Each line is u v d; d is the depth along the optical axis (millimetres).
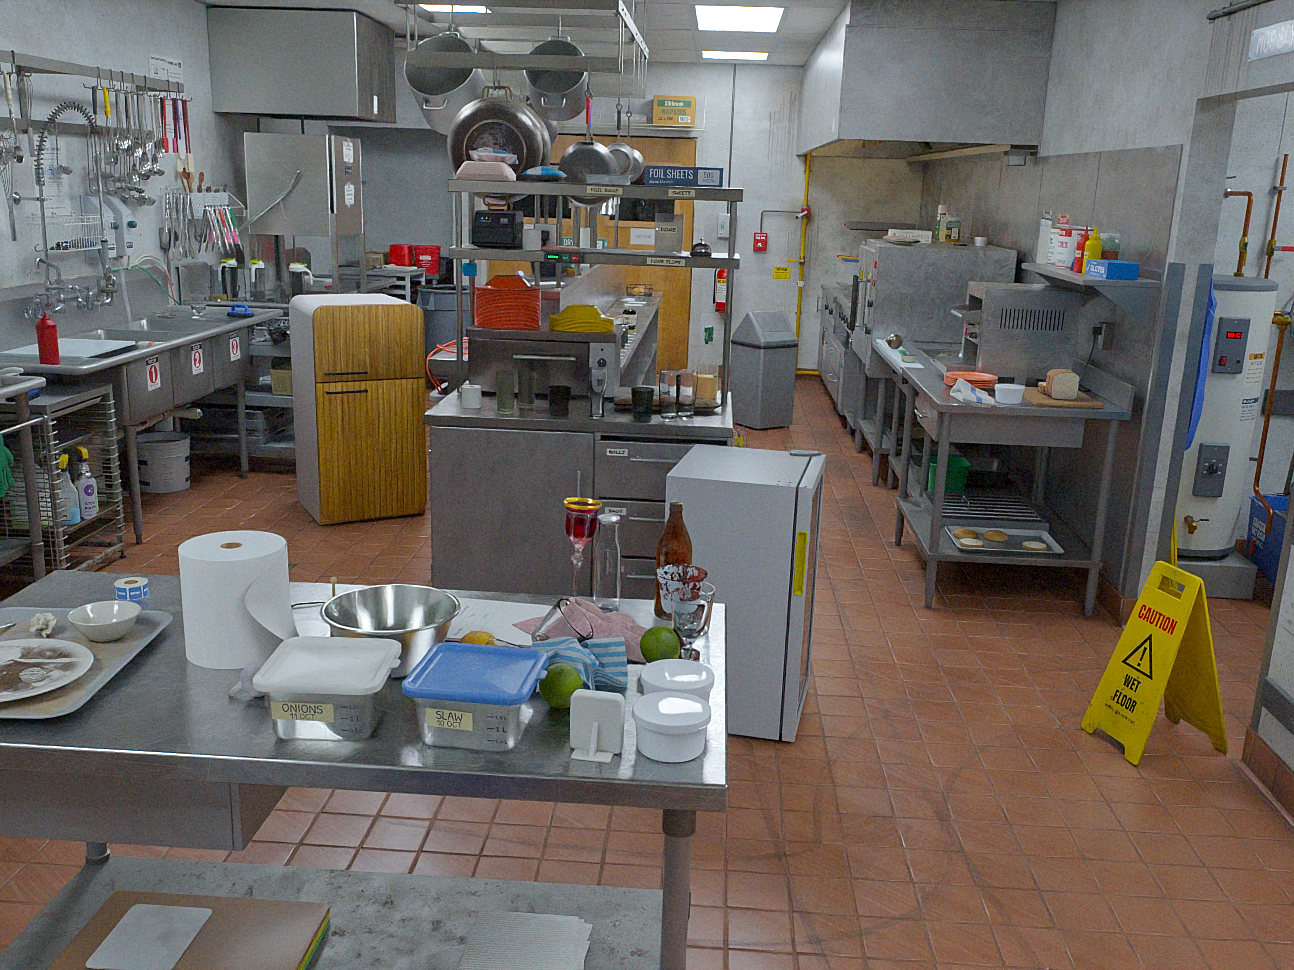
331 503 5868
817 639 4646
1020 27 6327
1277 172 5322
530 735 1810
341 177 7864
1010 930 2852
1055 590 5320
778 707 3724
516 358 4521
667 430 4175
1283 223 5376
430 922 2393
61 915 2375
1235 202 5365
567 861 3080
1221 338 4990
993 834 3278
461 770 1699
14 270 5615
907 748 3765
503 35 5714
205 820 1810
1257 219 5378
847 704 4071
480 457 4243
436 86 5398
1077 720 4007
